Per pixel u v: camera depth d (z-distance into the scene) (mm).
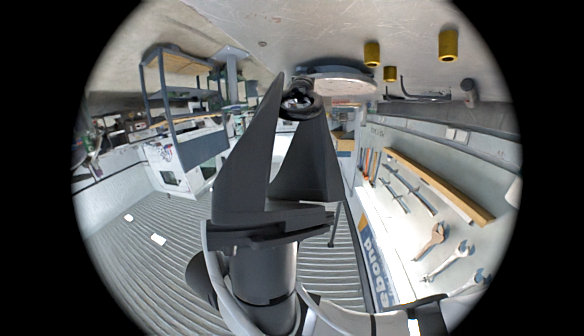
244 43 119
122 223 3961
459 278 194
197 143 1345
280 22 88
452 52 55
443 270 274
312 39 125
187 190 2837
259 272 63
